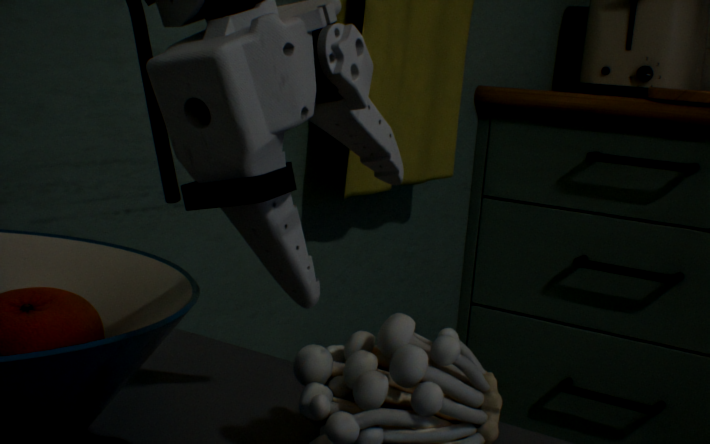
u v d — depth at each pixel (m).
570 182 1.275
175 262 0.848
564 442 0.435
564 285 1.293
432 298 1.307
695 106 1.164
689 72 1.455
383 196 1.148
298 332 1.036
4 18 0.659
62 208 0.729
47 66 0.696
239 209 0.299
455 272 1.358
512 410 1.353
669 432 1.233
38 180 0.705
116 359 0.341
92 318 0.406
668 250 1.212
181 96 0.283
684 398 1.218
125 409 0.431
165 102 0.287
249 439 0.409
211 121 0.281
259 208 0.295
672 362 1.222
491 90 1.308
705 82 1.709
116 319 0.454
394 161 0.370
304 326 1.044
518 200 1.319
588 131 1.255
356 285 1.126
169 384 0.469
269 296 0.979
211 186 0.288
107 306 0.464
